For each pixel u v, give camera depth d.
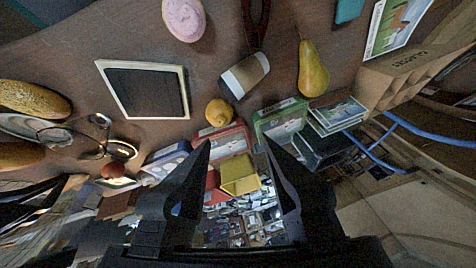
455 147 0.875
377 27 0.215
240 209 2.947
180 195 0.068
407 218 1.786
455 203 1.220
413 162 1.540
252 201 2.788
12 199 0.131
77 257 0.555
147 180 0.398
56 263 0.132
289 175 0.067
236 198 2.468
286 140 1.124
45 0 0.326
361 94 0.332
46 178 0.276
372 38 0.236
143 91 0.199
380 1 0.180
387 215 2.190
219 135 0.303
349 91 0.337
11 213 0.110
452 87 0.995
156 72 0.184
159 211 0.054
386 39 0.232
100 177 0.356
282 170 0.071
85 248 0.597
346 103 0.334
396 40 0.230
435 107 1.139
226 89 0.206
